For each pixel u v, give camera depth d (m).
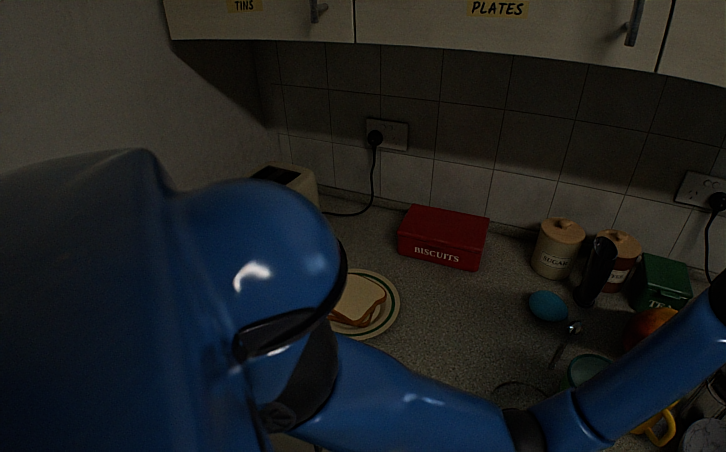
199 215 0.203
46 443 0.086
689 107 0.654
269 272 0.197
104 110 0.683
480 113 0.848
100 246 0.155
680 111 0.665
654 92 0.671
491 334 0.724
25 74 0.535
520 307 0.778
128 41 0.690
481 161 0.908
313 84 0.991
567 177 0.838
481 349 0.696
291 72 0.999
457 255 0.856
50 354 0.110
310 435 0.292
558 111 0.773
